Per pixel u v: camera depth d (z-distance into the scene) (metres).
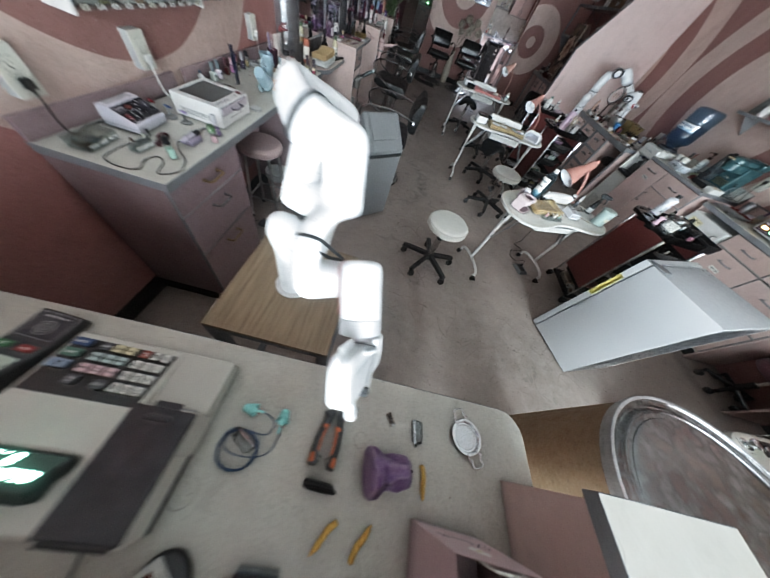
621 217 3.052
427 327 1.748
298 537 0.483
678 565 0.365
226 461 0.521
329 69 2.159
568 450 0.707
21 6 0.719
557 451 0.734
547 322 1.917
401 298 1.847
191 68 1.230
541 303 2.214
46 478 0.376
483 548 0.466
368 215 2.358
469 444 0.660
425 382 1.500
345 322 0.384
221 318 0.712
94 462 0.412
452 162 3.337
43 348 0.537
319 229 0.377
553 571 0.462
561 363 1.809
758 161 2.314
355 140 0.396
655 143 3.298
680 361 2.202
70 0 0.739
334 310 0.820
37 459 0.397
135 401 0.496
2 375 0.487
